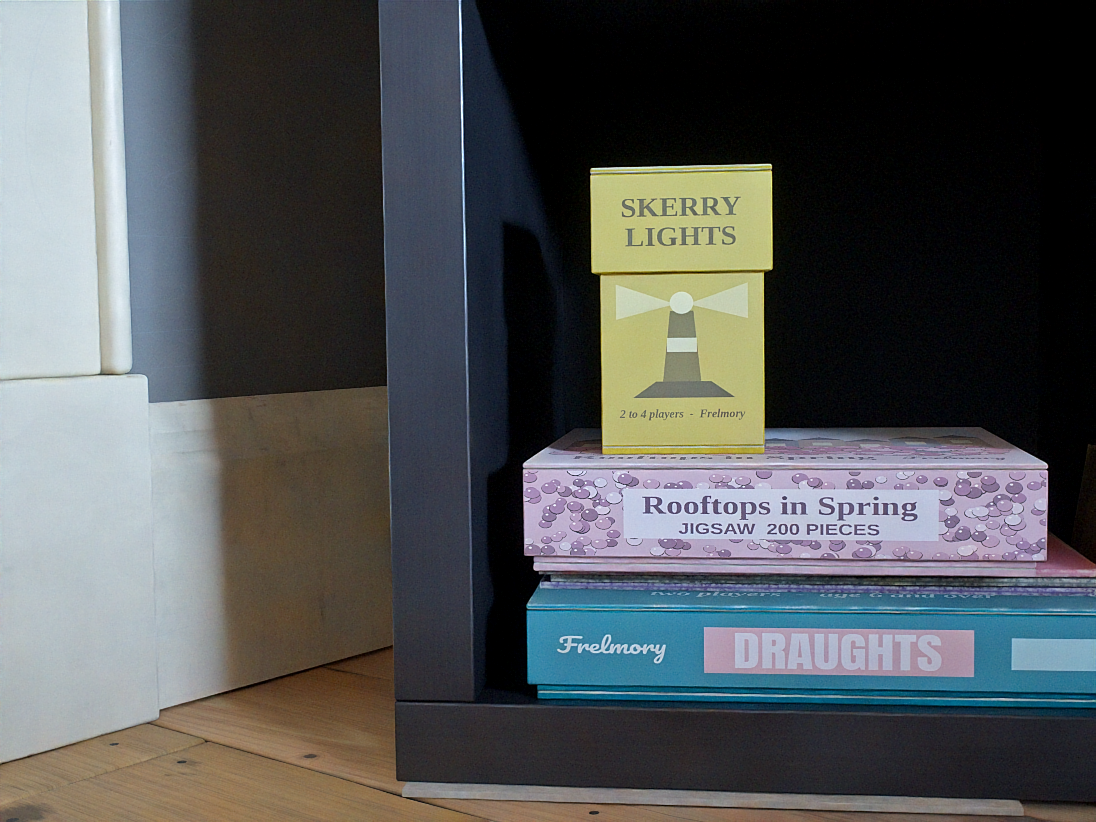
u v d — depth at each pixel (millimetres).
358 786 662
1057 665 619
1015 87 944
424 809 630
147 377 795
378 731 747
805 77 949
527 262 819
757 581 661
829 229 966
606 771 639
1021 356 956
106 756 711
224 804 640
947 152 952
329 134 897
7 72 704
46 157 722
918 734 620
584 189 986
